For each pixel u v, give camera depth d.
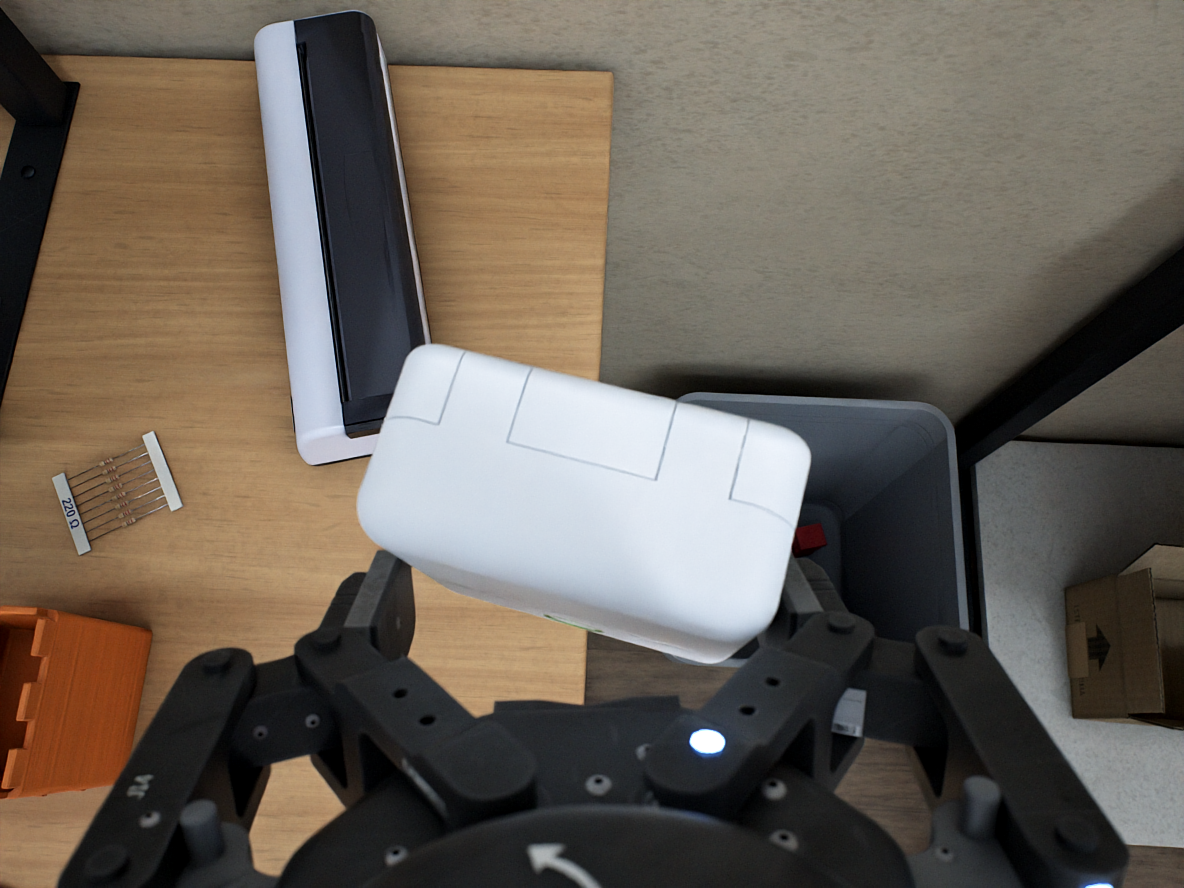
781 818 0.124
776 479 0.160
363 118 0.465
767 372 0.989
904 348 0.909
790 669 0.147
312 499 0.454
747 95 0.558
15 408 0.471
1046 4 0.477
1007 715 0.142
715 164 0.628
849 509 1.204
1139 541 1.090
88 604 0.441
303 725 0.165
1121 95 0.540
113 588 0.443
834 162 0.618
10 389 0.474
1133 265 0.729
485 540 0.161
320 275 0.440
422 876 0.087
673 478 0.161
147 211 0.503
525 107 0.518
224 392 0.471
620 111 0.579
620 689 1.197
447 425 0.167
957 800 0.135
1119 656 0.948
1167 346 0.871
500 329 0.478
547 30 0.514
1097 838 0.116
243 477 0.458
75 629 0.371
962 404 1.051
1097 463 1.119
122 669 0.409
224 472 0.459
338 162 0.458
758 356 0.948
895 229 0.696
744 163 0.625
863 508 1.154
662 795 0.119
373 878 0.091
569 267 0.488
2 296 0.486
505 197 0.501
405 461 0.166
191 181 0.508
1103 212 0.659
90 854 0.120
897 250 0.726
